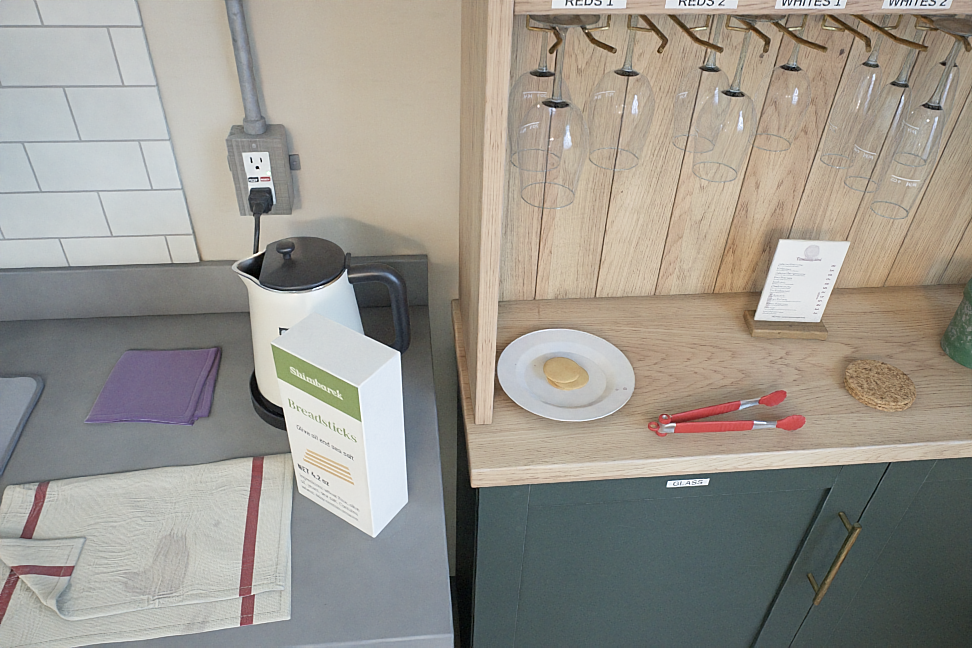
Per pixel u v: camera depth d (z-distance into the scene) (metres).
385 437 0.801
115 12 0.915
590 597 1.219
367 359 0.751
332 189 1.103
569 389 1.065
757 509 1.115
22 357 1.097
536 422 1.023
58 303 1.151
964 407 1.073
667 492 1.054
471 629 1.261
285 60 0.981
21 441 0.969
